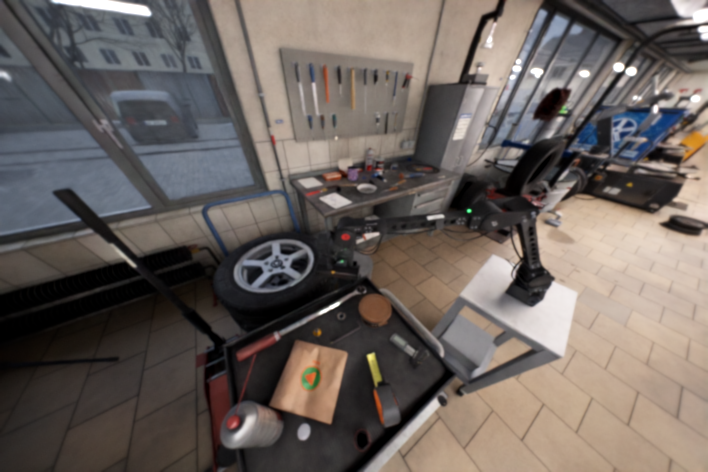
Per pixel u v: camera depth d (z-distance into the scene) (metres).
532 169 1.796
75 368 1.221
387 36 1.441
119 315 1.509
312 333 0.639
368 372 0.553
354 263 0.675
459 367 1.084
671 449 0.984
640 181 3.006
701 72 7.742
